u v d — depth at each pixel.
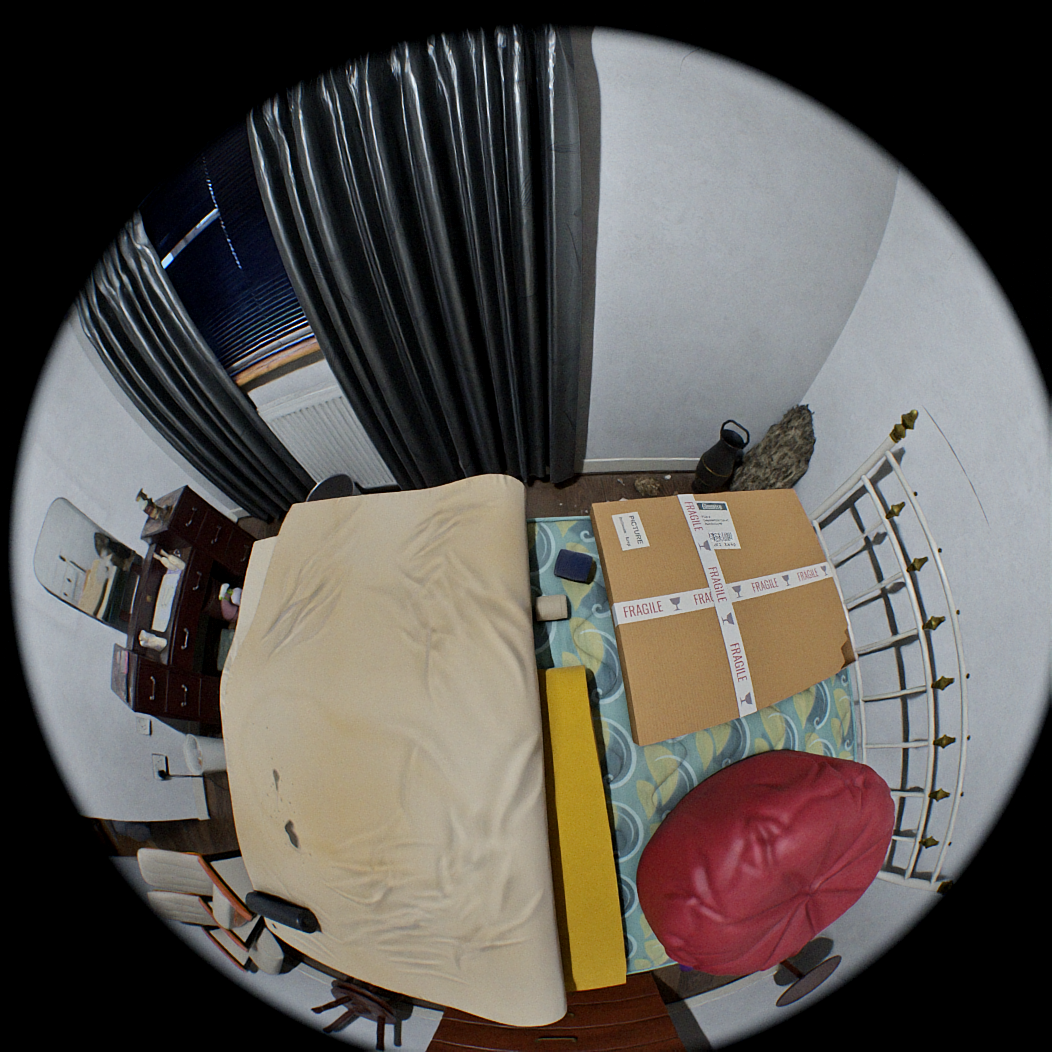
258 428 0.874
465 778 0.410
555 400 0.971
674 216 0.479
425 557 0.675
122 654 0.417
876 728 0.632
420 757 0.439
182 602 0.764
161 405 0.529
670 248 0.578
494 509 0.691
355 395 0.861
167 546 0.812
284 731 0.449
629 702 0.602
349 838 0.372
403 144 0.227
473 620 0.537
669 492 1.490
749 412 1.162
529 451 1.293
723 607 0.651
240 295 0.491
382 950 0.225
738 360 0.922
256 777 0.400
